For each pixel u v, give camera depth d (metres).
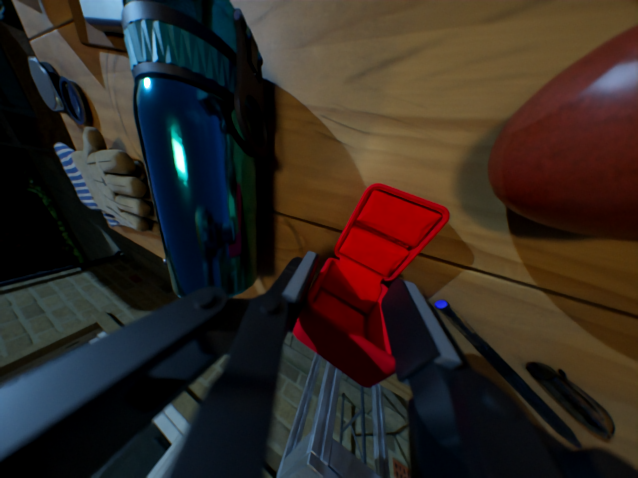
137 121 0.075
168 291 2.175
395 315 0.063
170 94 0.068
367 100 0.088
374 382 0.061
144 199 0.215
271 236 0.155
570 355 0.088
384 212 0.089
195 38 0.067
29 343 1.367
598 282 0.075
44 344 1.376
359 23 0.079
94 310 1.741
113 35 0.148
